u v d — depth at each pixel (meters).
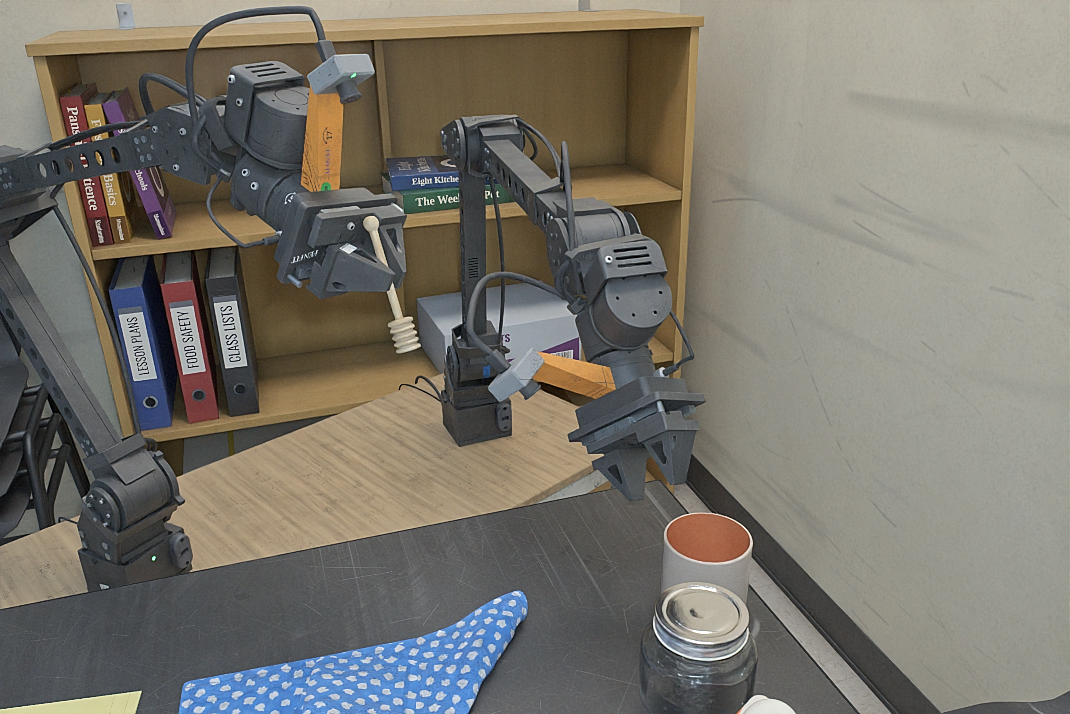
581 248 0.759
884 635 1.657
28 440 1.534
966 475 1.393
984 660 1.412
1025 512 1.288
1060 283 1.174
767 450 1.972
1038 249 1.200
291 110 0.678
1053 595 1.260
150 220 1.595
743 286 1.968
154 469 1.075
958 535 1.429
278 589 0.868
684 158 1.851
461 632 0.793
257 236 1.641
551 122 2.050
